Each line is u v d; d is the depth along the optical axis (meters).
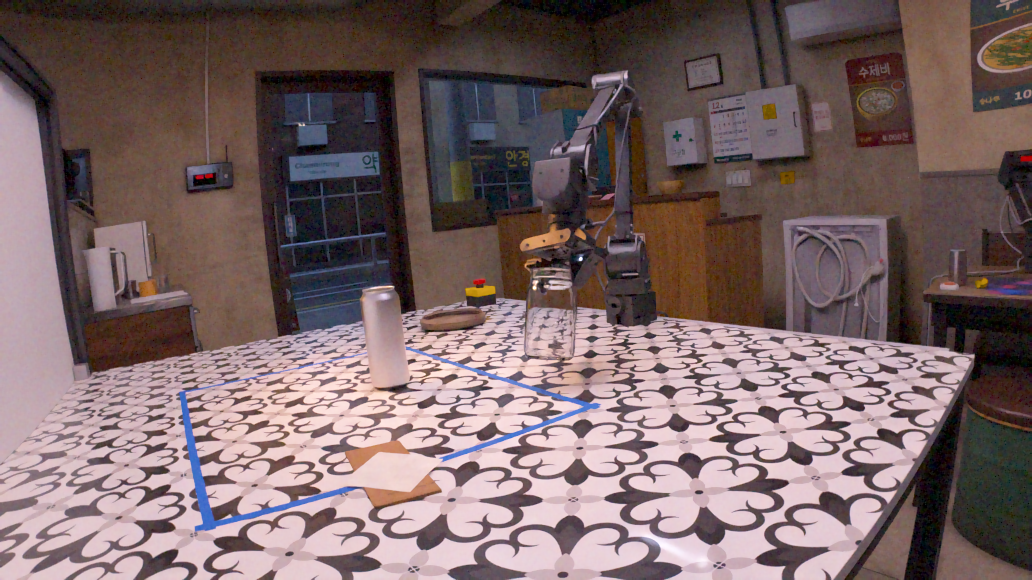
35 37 2.260
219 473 0.583
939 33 1.862
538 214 3.303
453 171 8.222
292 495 0.532
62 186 1.048
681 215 2.480
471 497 0.519
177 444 0.674
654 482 0.511
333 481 0.567
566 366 0.955
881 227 2.395
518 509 0.489
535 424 0.700
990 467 1.113
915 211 2.847
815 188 3.419
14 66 0.823
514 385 0.875
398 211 3.784
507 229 3.575
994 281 1.310
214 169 2.937
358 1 3.118
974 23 1.755
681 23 4.019
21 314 0.765
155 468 0.588
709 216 2.427
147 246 2.314
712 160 4.071
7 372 0.668
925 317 2.154
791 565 0.341
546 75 4.482
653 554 0.392
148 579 0.360
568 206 0.846
